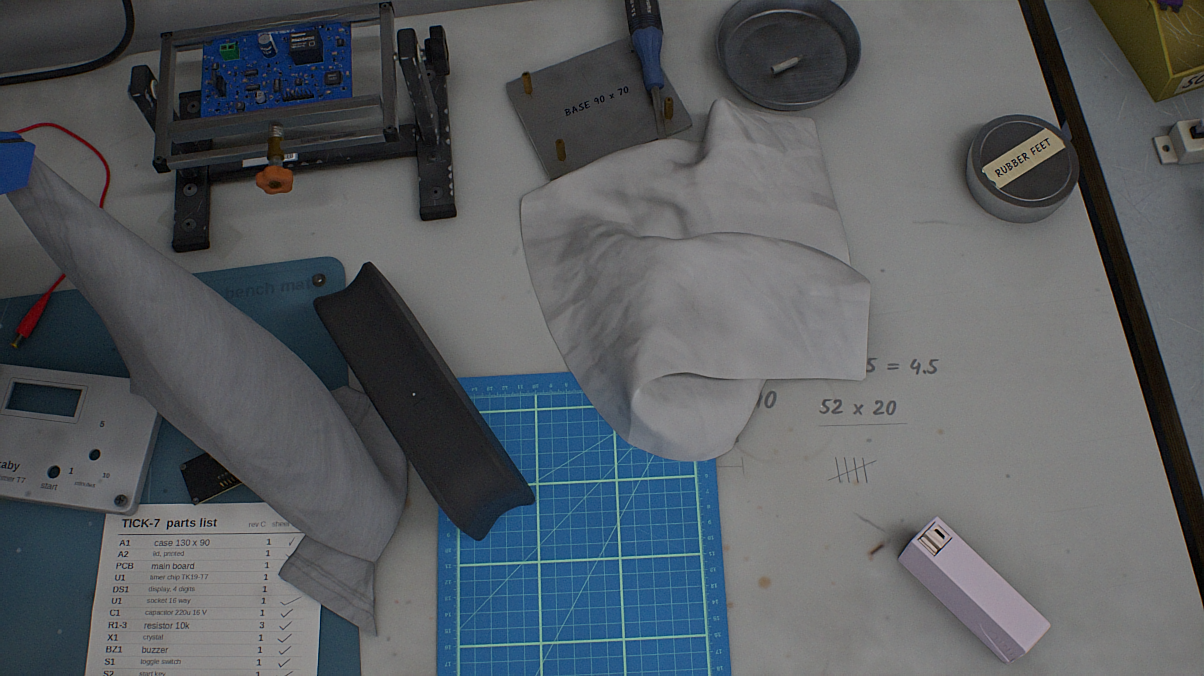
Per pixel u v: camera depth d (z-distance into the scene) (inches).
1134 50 35.04
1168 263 32.83
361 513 28.48
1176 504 37.69
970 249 33.16
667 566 29.83
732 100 35.28
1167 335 31.98
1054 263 32.92
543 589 29.69
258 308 32.97
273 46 31.04
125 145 35.33
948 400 31.44
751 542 30.12
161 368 23.11
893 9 36.46
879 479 30.66
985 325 32.25
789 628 29.25
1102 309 32.34
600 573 29.81
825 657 28.94
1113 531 29.92
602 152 34.33
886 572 29.71
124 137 35.45
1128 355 31.79
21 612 29.77
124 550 30.34
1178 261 32.85
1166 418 31.85
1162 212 33.47
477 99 35.55
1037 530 30.00
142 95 30.48
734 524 30.31
